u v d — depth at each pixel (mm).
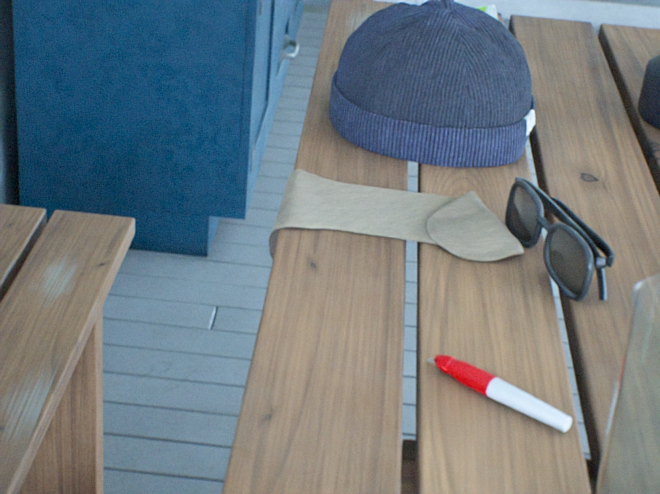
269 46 2616
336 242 942
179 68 2271
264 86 2618
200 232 2427
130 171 2376
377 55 1086
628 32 1465
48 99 2319
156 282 2350
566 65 1343
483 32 1090
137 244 2449
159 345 2161
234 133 2323
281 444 717
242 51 2247
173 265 2412
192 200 2395
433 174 1065
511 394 761
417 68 1065
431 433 738
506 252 934
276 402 753
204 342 2180
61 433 1604
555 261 913
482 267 925
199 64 2264
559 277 911
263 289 2358
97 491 1650
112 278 1494
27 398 1243
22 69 2294
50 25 2250
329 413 747
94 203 2414
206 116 2311
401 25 1095
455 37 1073
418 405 770
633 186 1076
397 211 991
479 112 1068
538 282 911
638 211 1032
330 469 700
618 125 1200
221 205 2396
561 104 1238
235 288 2353
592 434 765
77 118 2332
